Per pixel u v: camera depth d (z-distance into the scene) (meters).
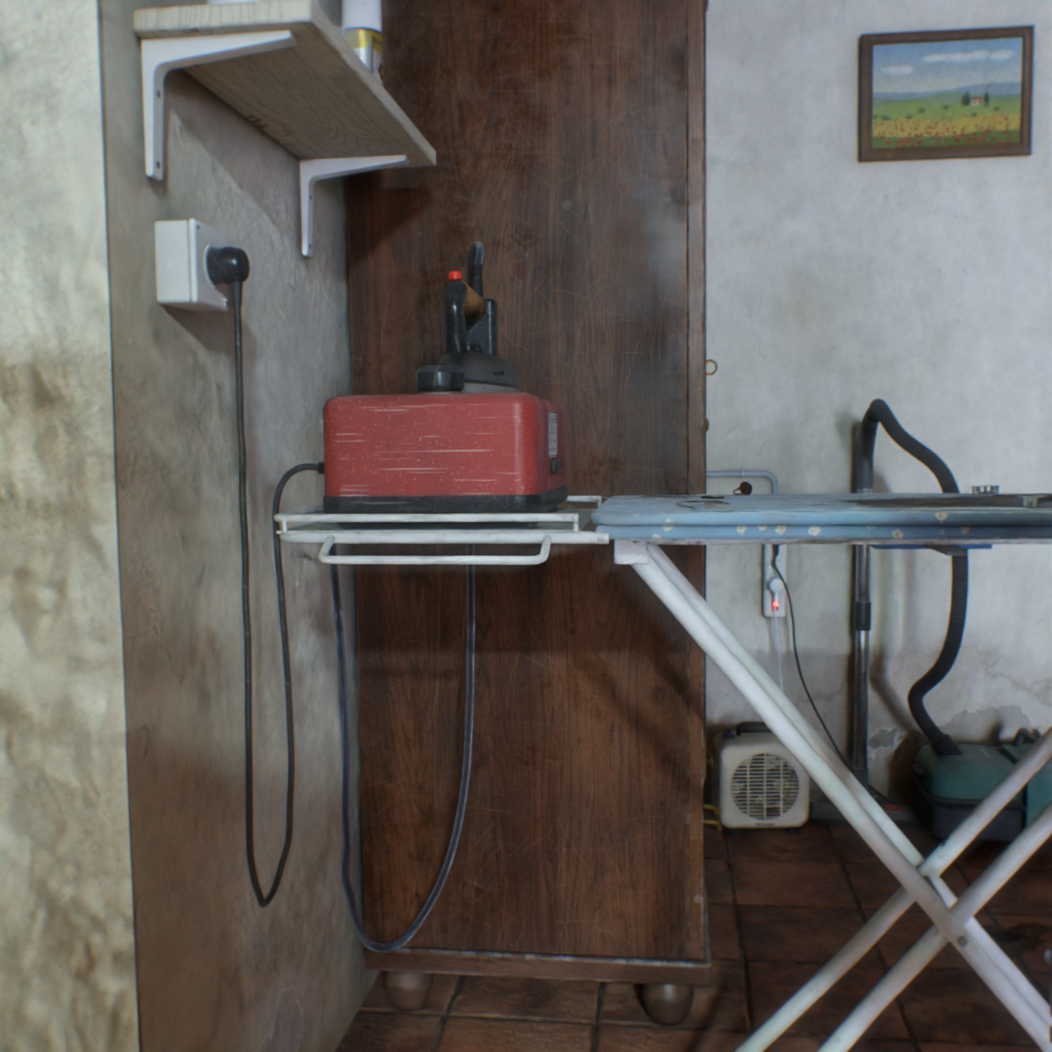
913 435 2.764
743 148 2.764
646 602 1.717
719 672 2.873
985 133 2.670
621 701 1.734
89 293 1.043
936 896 1.160
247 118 1.346
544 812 1.764
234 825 1.336
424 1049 1.740
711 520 1.076
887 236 2.736
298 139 1.441
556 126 1.678
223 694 1.305
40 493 1.065
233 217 1.333
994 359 2.726
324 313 1.683
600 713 1.740
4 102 1.038
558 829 1.763
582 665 1.737
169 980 1.160
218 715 1.291
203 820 1.247
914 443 2.416
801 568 2.824
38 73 1.031
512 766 1.764
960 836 1.310
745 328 2.797
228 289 1.316
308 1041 1.606
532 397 1.127
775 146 2.754
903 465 2.773
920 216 2.722
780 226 2.766
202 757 1.246
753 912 2.234
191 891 1.215
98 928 1.092
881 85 2.689
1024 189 2.686
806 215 2.757
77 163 1.034
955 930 1.155
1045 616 2.758
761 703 1.162
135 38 1.085
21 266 1.048
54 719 1.081
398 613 1.769
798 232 2.762
